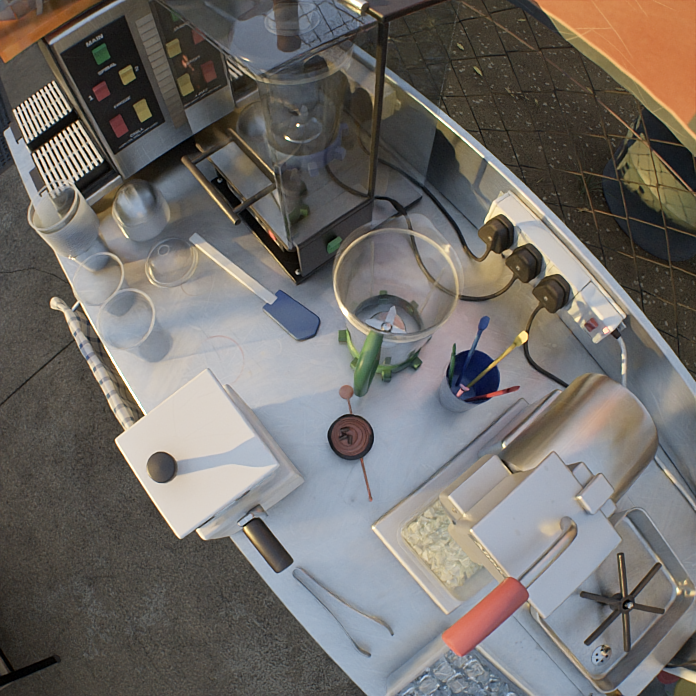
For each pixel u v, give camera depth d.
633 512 0.685
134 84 0.700
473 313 0.824
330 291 0.836
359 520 0.727
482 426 0.769
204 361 0.800
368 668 0.656
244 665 1.387
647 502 0.724
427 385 0.789
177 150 0.931
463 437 0.764
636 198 1.705
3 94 2.171
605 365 0.779
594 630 0.653
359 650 0.659
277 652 1.405
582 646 0.646
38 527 1.506
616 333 0.677
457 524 0.482
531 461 0.489
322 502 0.735
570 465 0.425
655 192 1.583
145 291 0.838
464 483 0.508
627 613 0.612
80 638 1.388
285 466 0.591
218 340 0.811
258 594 1.465
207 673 1.374
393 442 0.762
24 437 1.605
